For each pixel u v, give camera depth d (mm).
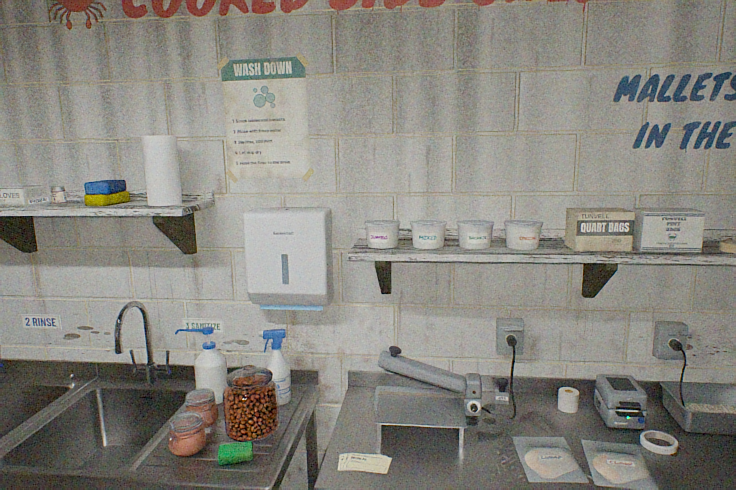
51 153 2014
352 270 1969
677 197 1786
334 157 1894
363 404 1902
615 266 1621
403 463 1554
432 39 1779
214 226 1998
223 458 1563
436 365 2005
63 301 2136
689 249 1618
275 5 1813
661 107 1738
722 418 1652
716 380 1894
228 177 1957
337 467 1541
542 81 1764
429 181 1871
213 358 1909
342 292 1992
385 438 1685
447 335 1976
